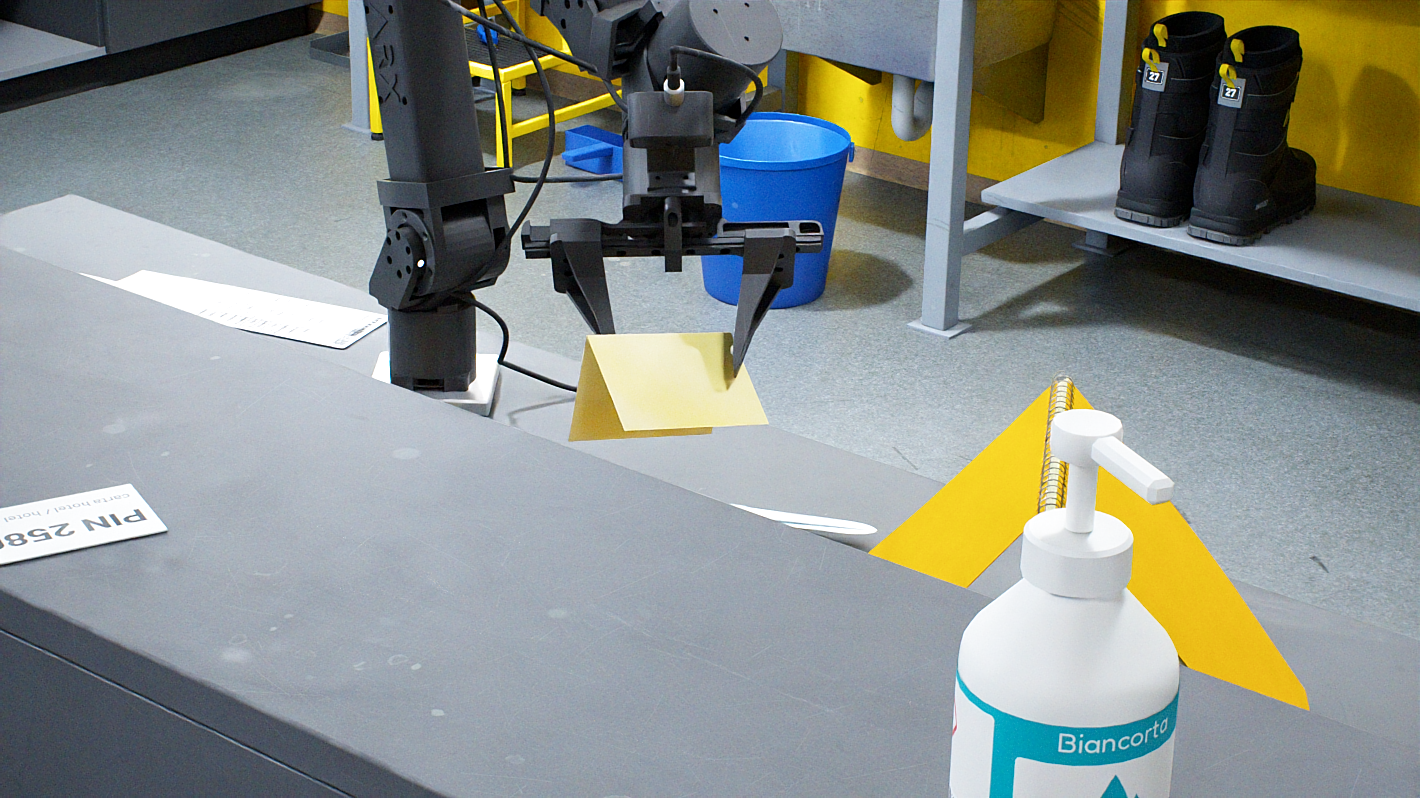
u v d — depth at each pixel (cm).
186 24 558.3
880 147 506.4
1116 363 424.4
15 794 108.9
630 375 145.0
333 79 562.1
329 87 556.6
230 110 539.9
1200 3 454.9
